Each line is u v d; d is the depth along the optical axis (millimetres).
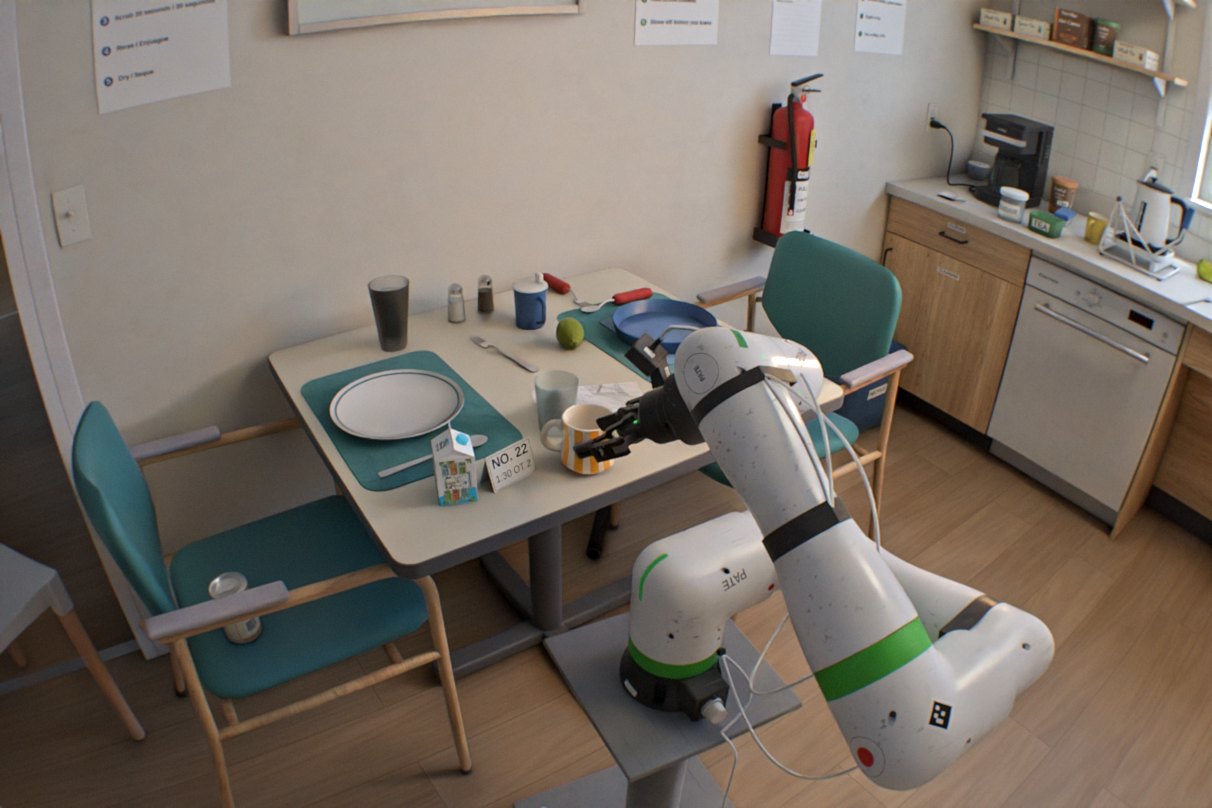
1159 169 2277
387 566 1236
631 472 1308
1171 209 2288
